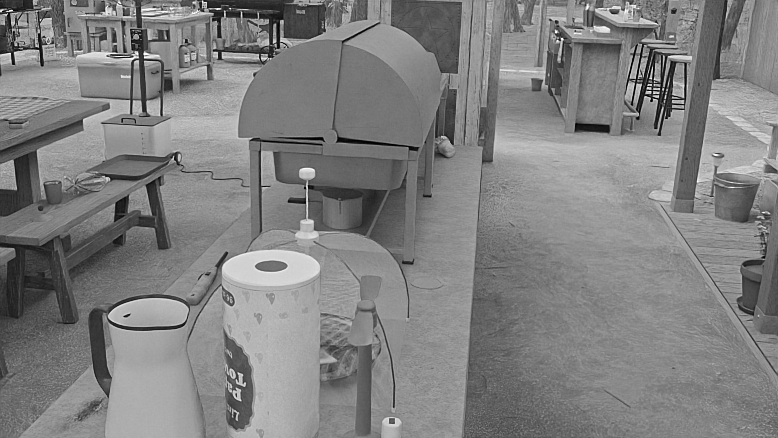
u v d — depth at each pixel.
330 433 1.187
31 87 9.499
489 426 2.880
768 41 11.349
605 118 7.953
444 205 2.312
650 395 3.126
